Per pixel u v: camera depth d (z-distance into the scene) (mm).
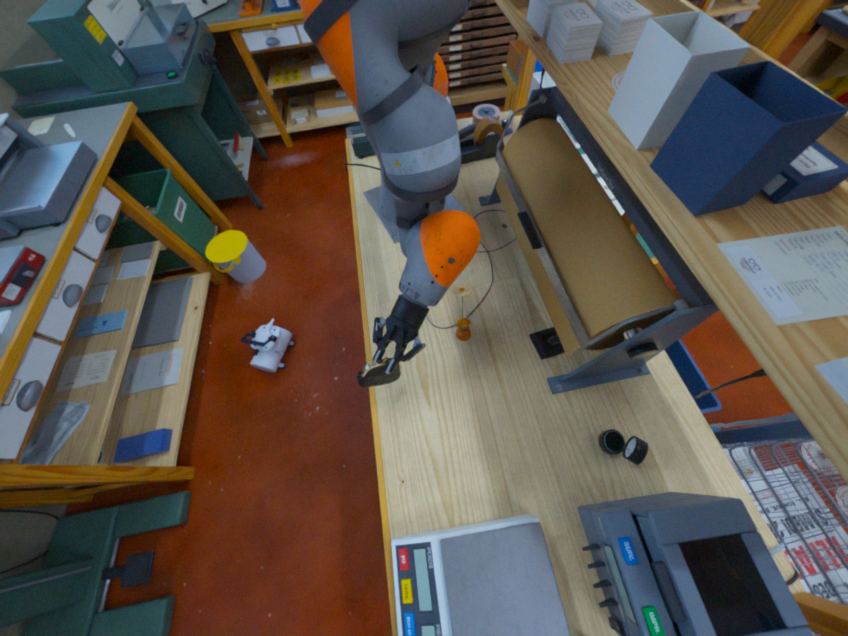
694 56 333
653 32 373
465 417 753
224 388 1758
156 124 1794
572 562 613
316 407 1678
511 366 806
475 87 2757
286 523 1435
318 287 2047
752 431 681
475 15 2222
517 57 1386
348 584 1319
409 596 562
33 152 1288
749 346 309
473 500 671
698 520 485
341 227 2287
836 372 267
